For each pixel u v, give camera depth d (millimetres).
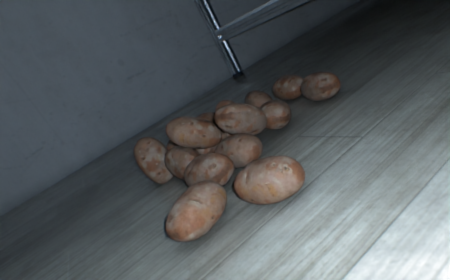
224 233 468
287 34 2044
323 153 544
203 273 410
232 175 636
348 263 320
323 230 378
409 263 289
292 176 436
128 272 495
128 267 508
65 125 1458
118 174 1065
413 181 382
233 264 399
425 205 341
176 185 729
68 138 1468
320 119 683
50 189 1380
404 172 404
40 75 1392
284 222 426
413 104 551
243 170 477
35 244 821
